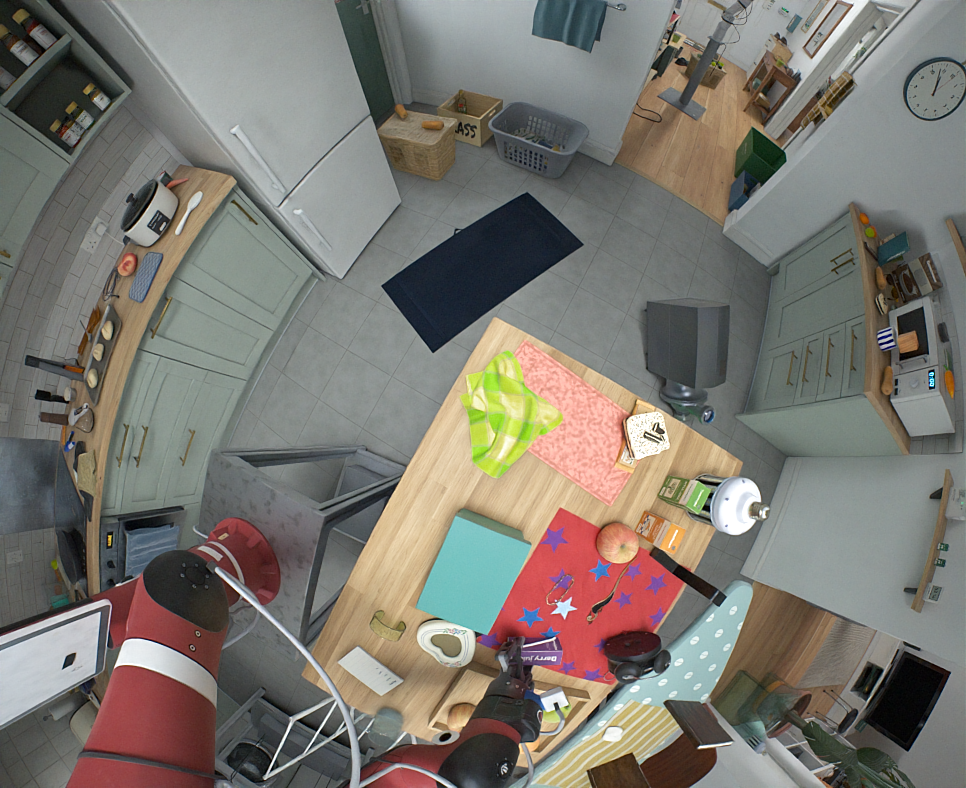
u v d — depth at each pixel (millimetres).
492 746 232
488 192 1701
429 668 509
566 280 1617
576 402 598
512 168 1738
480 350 613
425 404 1505
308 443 1462
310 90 676
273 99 585
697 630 551
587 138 1649
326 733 1137
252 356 1319
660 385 1541
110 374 585
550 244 1649
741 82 2261
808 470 1273
